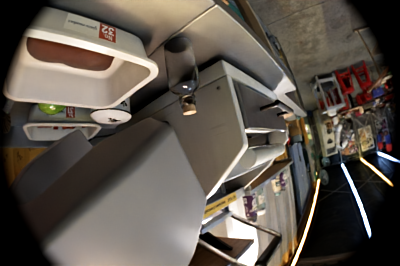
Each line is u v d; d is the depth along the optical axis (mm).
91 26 128
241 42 244
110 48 132
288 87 483
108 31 145
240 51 269
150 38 200
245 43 247
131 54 152
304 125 4634
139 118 414
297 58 2008
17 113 241
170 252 66
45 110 207
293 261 1644
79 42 109
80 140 110
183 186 79
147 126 73
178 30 200
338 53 1854
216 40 232
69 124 281
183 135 316
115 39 150
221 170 264
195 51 251
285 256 1540
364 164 4720
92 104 234
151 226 56
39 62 154
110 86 250
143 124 76
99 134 507
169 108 342
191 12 170
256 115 290
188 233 79
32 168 68
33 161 72
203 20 186
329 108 2512
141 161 55
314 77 2758
